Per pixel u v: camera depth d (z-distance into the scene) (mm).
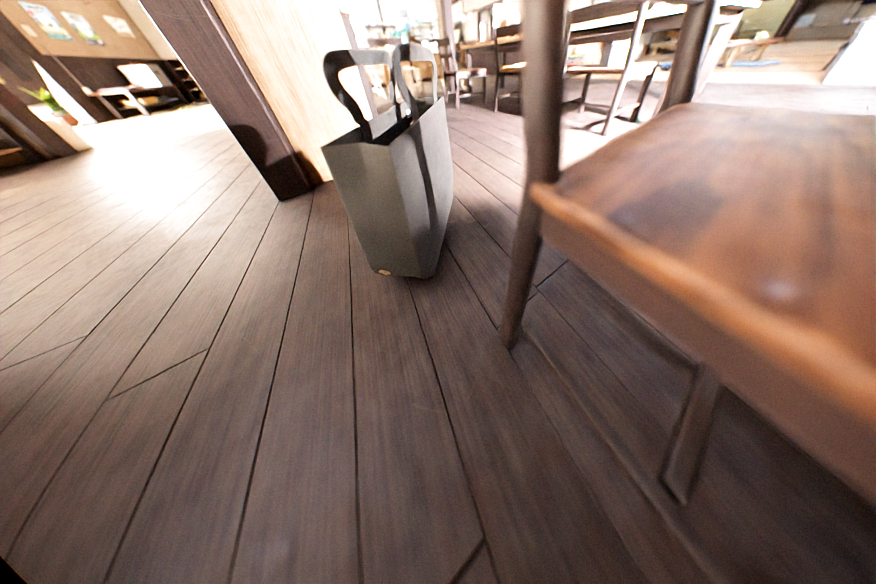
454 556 229
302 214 771
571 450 280
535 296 448
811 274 91
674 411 303
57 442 327
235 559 238
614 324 396
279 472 285
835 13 5029
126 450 314
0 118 1464
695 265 98
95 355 428
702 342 109
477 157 1078
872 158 160
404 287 489
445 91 2357
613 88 2364
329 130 905
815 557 213
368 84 1378
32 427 343
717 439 281
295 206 820
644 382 329
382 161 297
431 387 340
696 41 293
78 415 352
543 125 147
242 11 659
